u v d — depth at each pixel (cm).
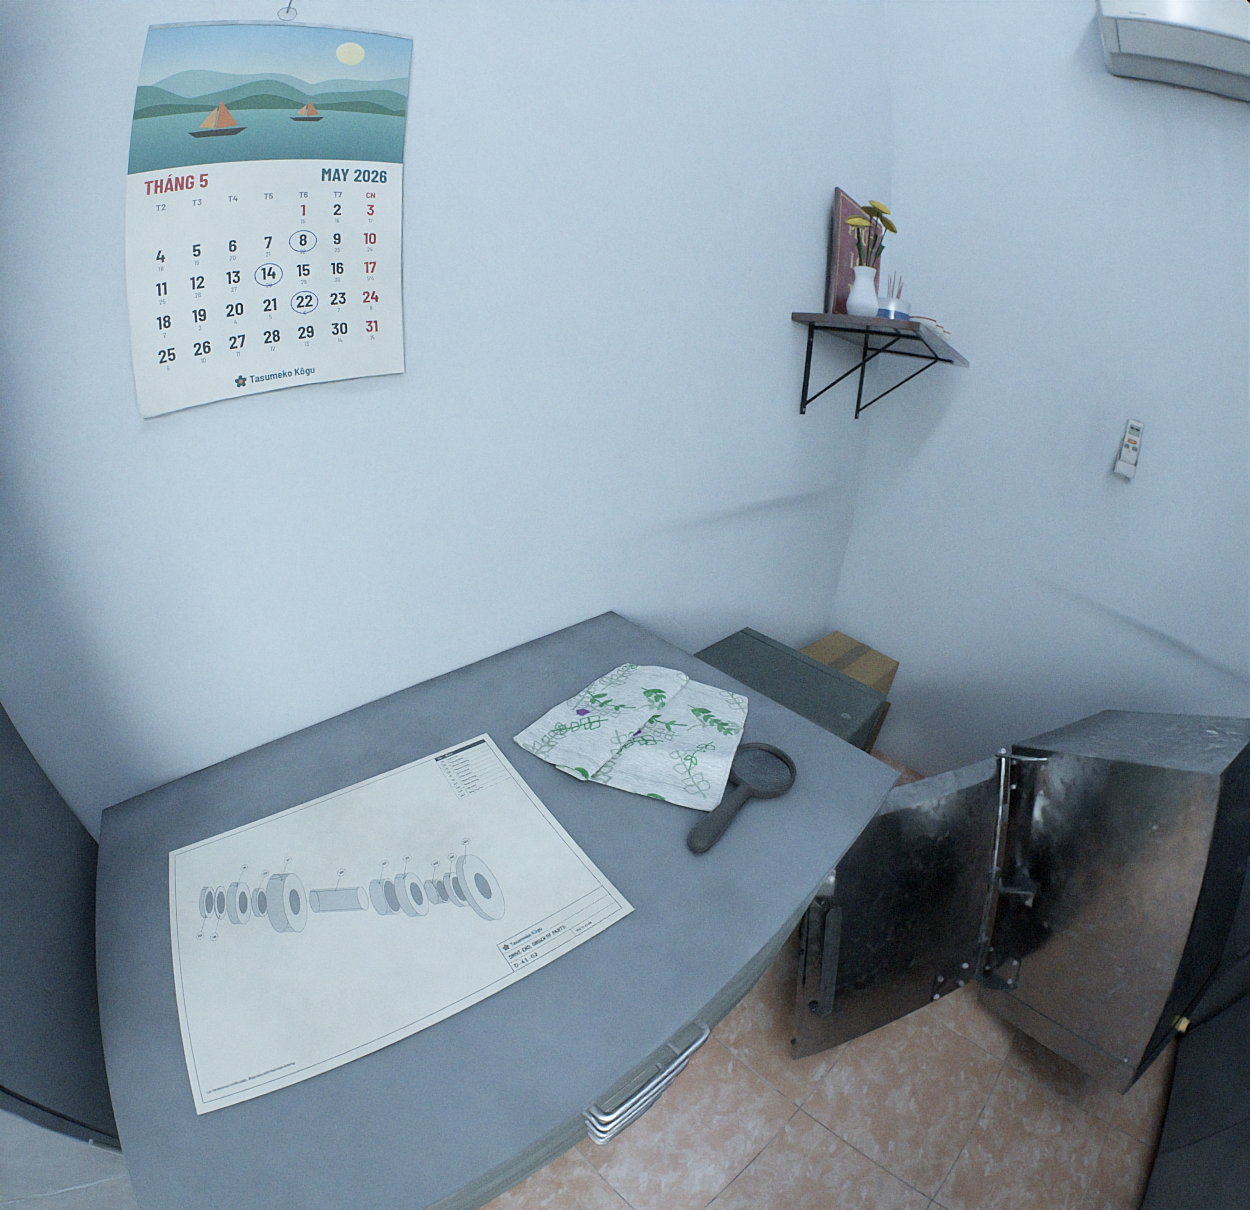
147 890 33.3
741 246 73.8
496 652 77.4
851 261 91.6
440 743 58.3
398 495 56.5
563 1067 27.5
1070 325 79.7
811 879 42.3
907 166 90.0
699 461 91.0
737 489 102.9
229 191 27.0
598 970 34.8
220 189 26.2
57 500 28.8
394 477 55.1
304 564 51.6
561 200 50.7
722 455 94.9
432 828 46.6
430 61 30.4
